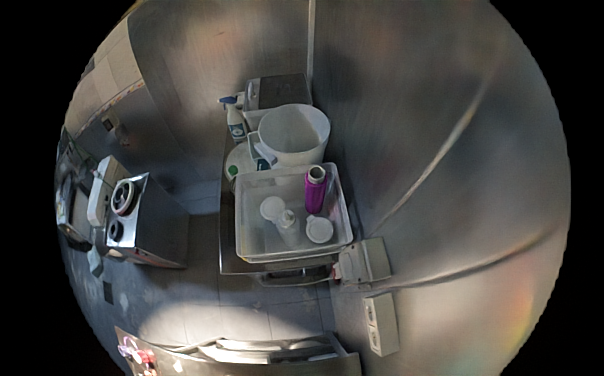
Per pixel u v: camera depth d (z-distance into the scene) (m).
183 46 0.737
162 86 0.909
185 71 0.890
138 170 1.507
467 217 0.190
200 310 1.363
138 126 1.089
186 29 0.647
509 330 0.080
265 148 0.661
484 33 0.084
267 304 1.447
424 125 0.251
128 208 0.915
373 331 0.400
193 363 0.557
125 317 1.125
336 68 0.615
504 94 0.101
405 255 0.353
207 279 1.500
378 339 0.362
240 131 1.049
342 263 0.479
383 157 0.406
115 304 1.156
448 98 0.187
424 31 0.177
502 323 0.098
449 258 0.224
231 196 0.938
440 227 0.246
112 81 0.631
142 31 0.481
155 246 1.042
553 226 0.056
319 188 0.607
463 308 0.178
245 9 0.665
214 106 1.197
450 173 0.215
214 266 1.559
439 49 0.168
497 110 0.118
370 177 0.496
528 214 0.095
